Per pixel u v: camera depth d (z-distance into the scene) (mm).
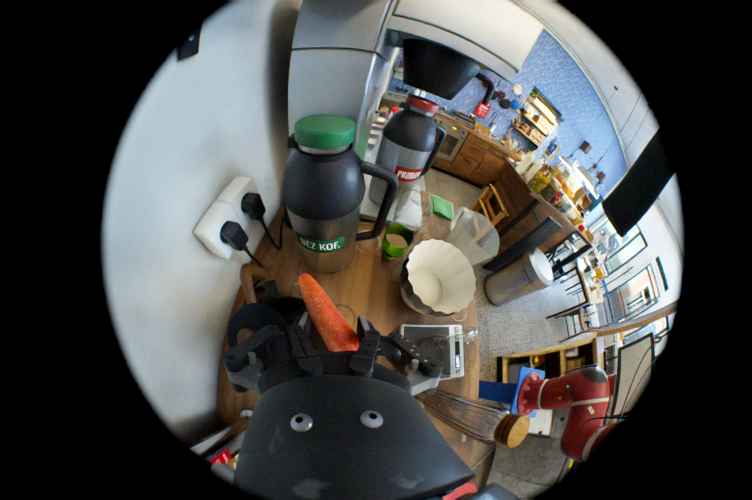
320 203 187
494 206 1653
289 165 167
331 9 66
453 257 363
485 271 1730
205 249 168
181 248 113
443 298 364
